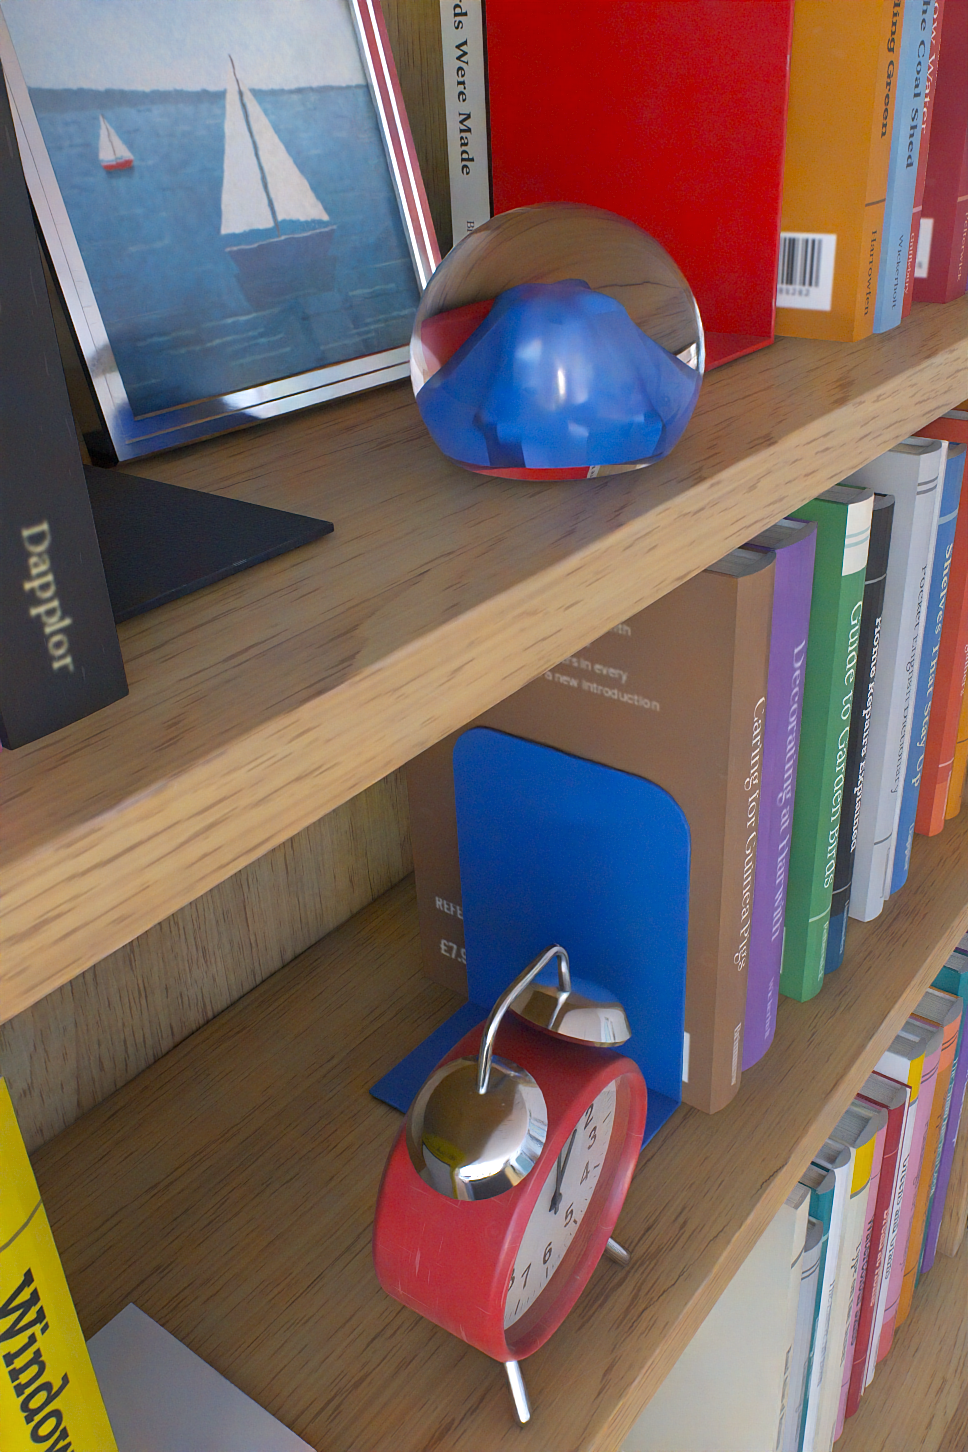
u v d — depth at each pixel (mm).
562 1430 398
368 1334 431
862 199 386
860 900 613
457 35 459
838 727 504
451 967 578
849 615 480
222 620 228
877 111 376
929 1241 830
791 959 561
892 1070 656
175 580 237
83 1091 525
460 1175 346
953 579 612
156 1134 515
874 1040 547
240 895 571
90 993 514
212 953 566
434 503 281
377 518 274
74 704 194
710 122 386
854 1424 756
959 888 638
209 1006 574
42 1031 499
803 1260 568
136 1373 418
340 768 208
